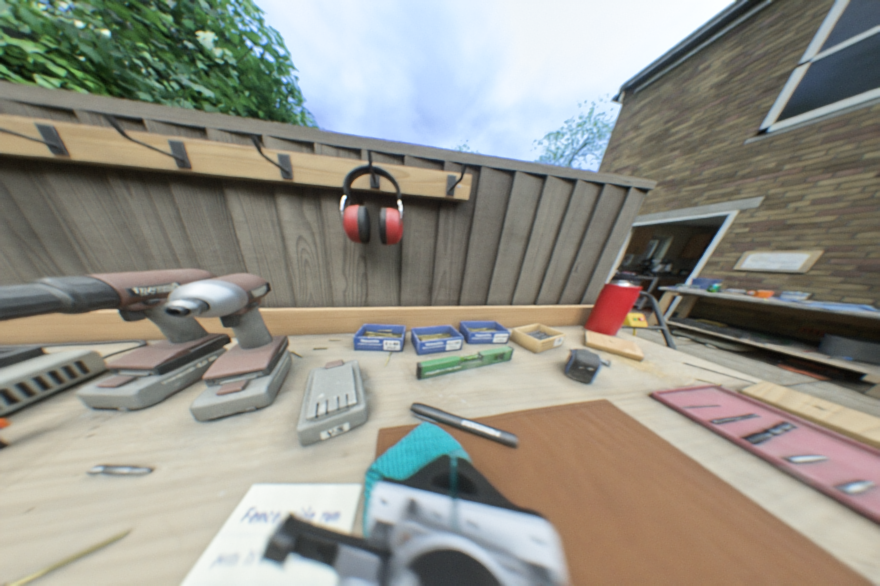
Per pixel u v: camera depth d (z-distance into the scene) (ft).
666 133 8.443
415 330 1.457
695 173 7.612
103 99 0.946
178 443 0.643
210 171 1.069
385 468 0.558
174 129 1.035
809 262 5.480
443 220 1.455
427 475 0.382
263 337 0.921
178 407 0.785
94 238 1.151
